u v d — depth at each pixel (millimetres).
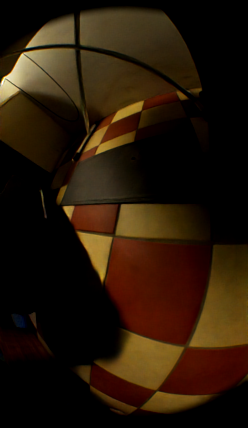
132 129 416
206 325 108
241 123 82
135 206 272
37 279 204
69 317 244
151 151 305
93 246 292
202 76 54
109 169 369
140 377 85
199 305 133
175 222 212
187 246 185
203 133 241
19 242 169
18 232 173
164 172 259
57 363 167
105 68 328
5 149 597
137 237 243
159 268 196
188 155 241
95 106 605
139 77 379
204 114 232
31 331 309
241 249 130
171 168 253
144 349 131
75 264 303
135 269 217
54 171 747
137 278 208
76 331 214
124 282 217
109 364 130
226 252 144
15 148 482
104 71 348
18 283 161
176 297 159
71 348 190
